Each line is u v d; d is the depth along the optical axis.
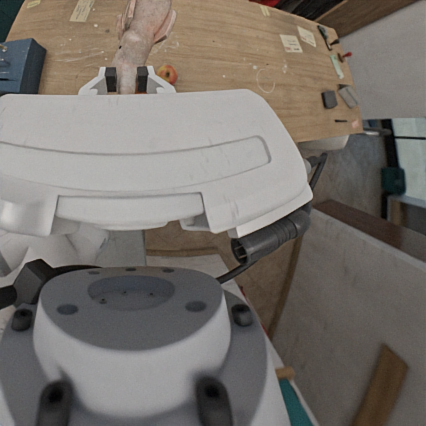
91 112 0.073
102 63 0.456
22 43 0.408
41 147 0.055
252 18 0.452
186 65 0.426
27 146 0.055
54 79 0.458
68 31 0.509
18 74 0.375
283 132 0.052
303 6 0.826
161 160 0.054
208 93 0.082
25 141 0.056
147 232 0.938
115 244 0.263
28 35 0.533
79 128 0.064
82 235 0.225
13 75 0.377
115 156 0.056
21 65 0.383
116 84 0.127
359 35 0.455
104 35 0.485
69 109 0.074
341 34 0.594
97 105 0.077
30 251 0.123
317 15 0.661
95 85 0.105
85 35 0.494
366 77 0.416
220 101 0.075
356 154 0.679
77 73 0.455
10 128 0.061
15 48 0.407
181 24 0.469
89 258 0.176
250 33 0.435
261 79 0.383
